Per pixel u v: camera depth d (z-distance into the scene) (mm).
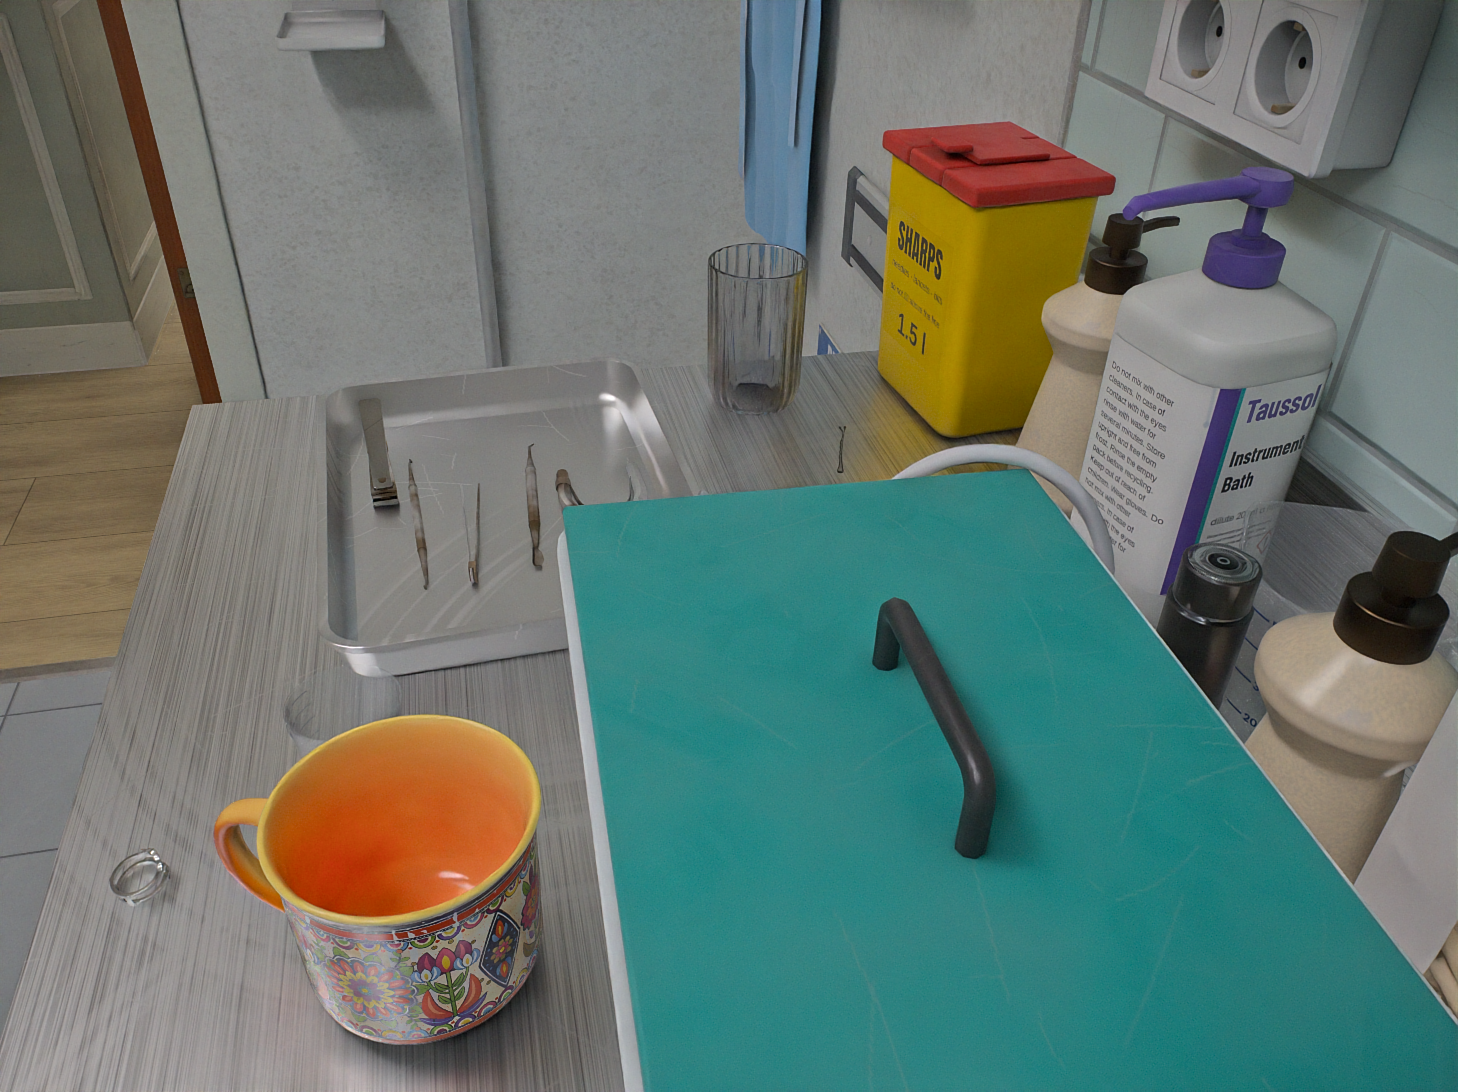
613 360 797
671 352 1839
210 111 1498
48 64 2416
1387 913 362
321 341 1701
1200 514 572
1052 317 647
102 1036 413
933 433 785
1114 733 366
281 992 429
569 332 1781
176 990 429
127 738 534
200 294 1613
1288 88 567
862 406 815
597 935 453
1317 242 597
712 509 466
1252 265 532
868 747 358
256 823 403
